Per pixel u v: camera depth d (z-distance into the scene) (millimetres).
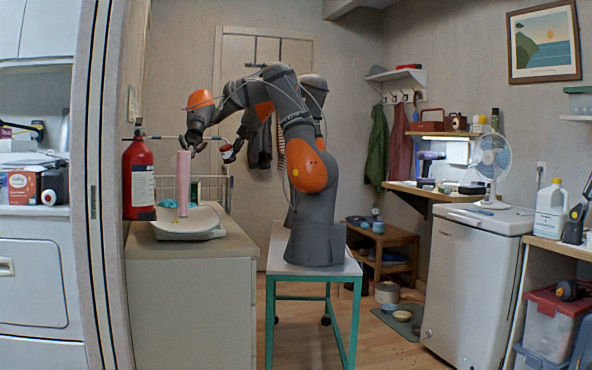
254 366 1526
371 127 4037
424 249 3356
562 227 1589
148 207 1348
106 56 1183
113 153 1218
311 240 1715
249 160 3651
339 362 2217
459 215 2055
